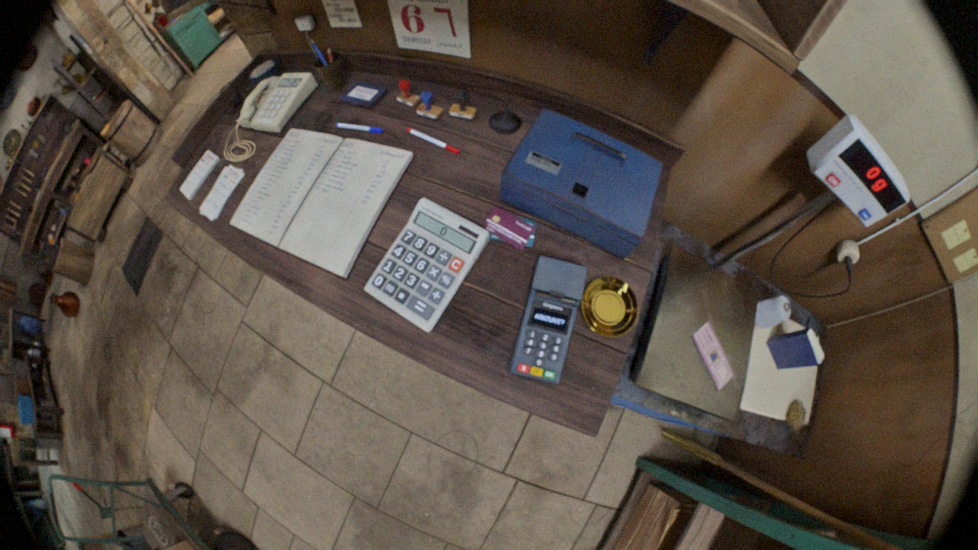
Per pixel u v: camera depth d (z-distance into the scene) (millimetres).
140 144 1592
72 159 1431
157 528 648
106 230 1532
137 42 1226
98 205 1336
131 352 1232
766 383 673
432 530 1064
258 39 652
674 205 739
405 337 511
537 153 504
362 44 626
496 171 600
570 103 585
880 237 330
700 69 377
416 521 1076
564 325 481
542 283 481
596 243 546
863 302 505
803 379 666
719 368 620
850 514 283
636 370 666
